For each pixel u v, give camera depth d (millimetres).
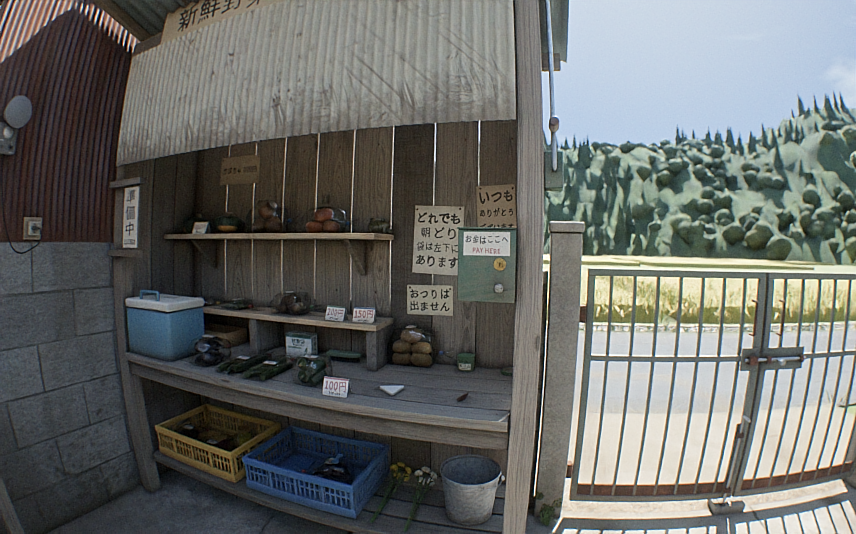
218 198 1863
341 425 1191
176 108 1261
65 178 1198
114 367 1446
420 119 1049
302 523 1471
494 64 1000
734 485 1426
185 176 1825
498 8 987
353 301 1695
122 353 1436
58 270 1185
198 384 1333
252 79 1172
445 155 1590
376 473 1504
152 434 1617
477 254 1045
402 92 1057
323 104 1109
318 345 1741
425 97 1040
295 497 1335
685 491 1477
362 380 1375
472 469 1444
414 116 1046
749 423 1415
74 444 1168
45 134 1073
